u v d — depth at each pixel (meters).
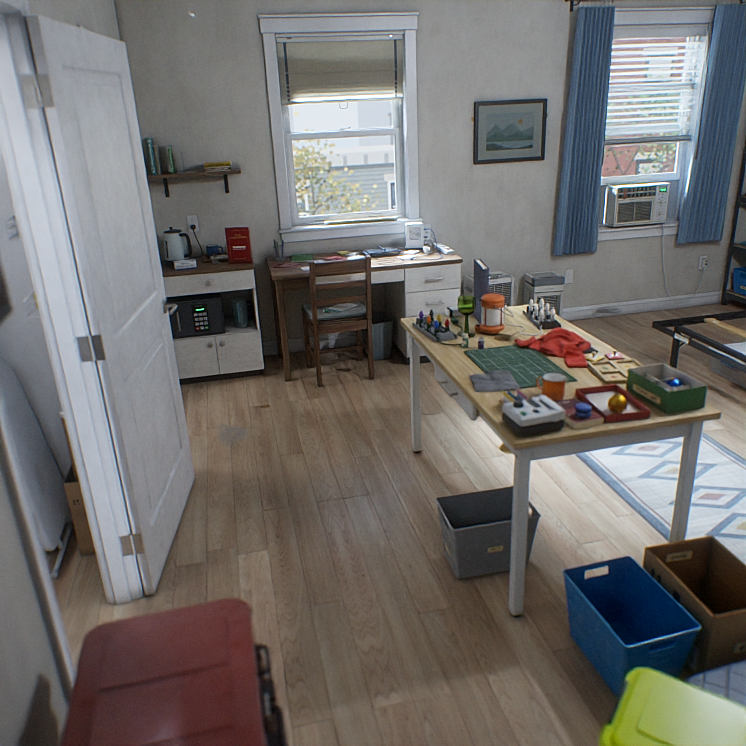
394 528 2.989
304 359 5.030
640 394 2.395
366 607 2.528
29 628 1.383
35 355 2.837
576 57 4.742
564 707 2.079
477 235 5.192
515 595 2.401
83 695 1.277
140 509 2.525
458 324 3.275
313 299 4.276
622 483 3.245
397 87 4.705
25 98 1.957
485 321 3.093
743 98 5.290
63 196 2.072
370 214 5.035
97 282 2.225
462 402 2.641
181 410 3.260
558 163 5.136
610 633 2.034
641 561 2.709
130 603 2.603
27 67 1.933
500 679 2.189
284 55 4.462
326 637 2.395
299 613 2.513
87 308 2.203
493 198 5.117
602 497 3.149
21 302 2.751
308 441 3.798
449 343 3.025
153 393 2.807
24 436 2.713
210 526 3.062
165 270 4.391
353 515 3.098
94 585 2.713
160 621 1.454
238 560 2.823
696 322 4.382
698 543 2.376
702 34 5.037
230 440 3.850
